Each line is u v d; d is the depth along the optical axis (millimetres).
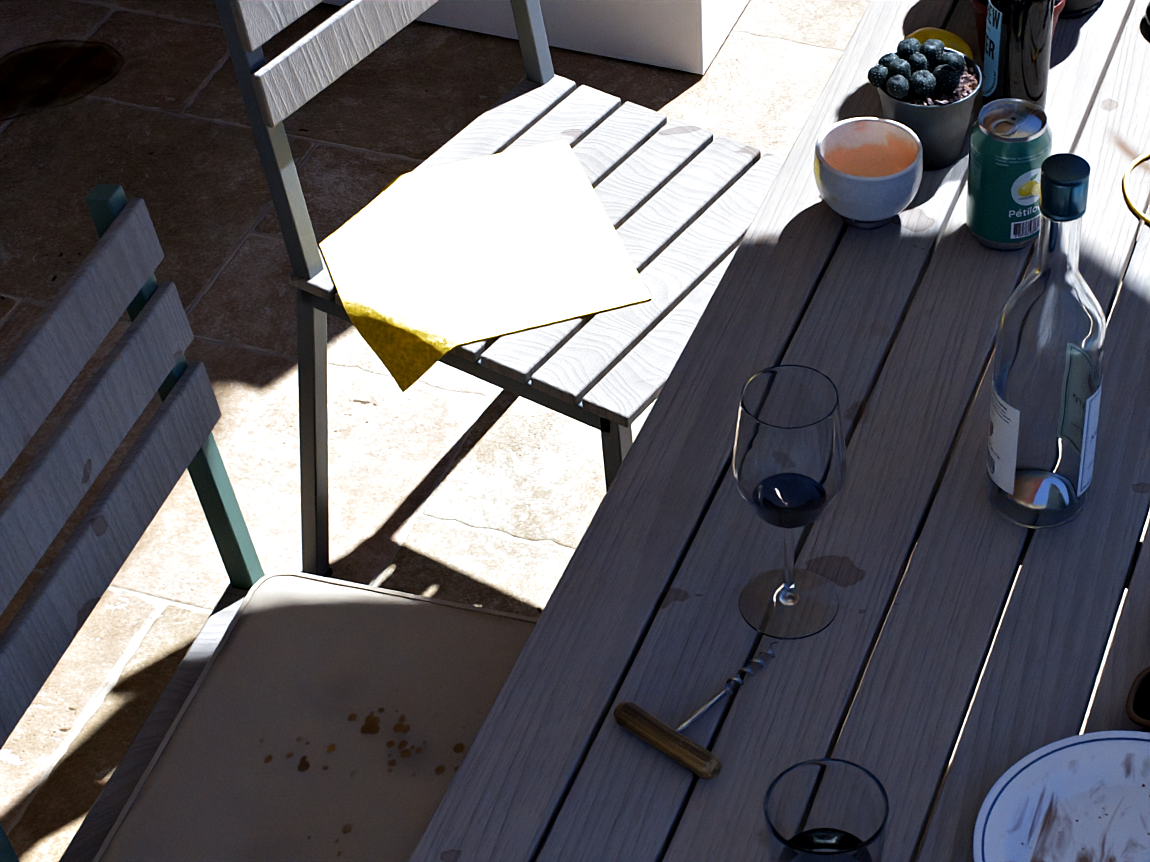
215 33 3734
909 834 1712
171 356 2095
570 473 3053
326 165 3500
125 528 2046
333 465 3064
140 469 2062
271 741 2093
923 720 1786
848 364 2061
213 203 3438
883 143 2205
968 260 2159
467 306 2560
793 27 3745
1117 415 2017
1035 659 1827
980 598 1871
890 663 1825
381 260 2613
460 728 2110
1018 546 1910
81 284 1967
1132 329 2093
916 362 2063
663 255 2623
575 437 3100
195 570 2936
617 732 1778
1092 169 2252
